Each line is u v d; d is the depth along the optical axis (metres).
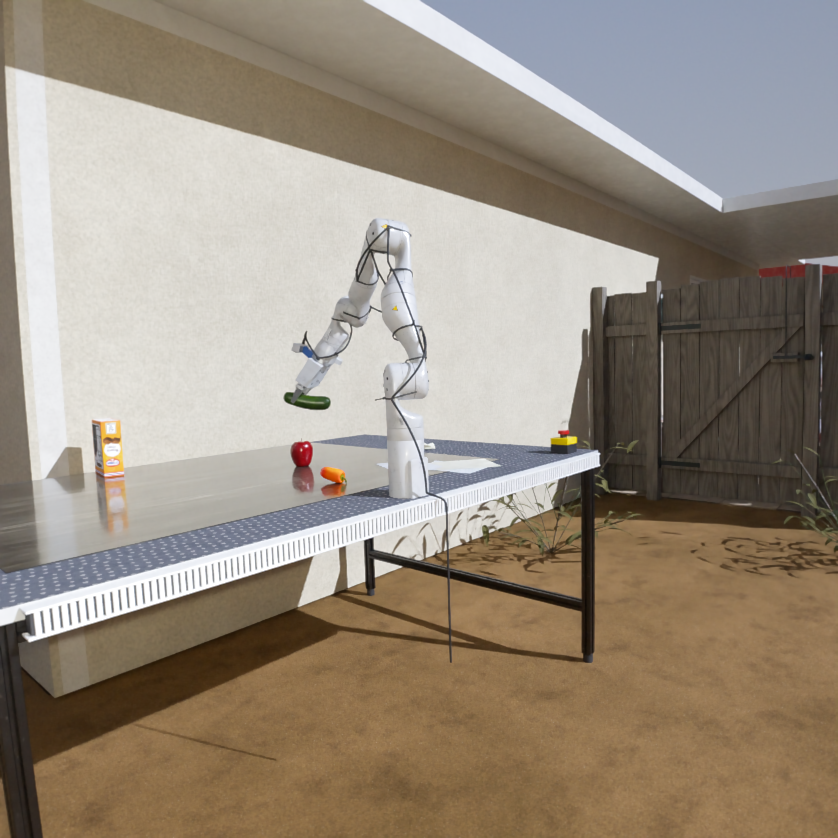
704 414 4.648
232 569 1.107
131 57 2.238
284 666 2.349
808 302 4.100
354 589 3.164
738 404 4.512
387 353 3.319
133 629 2.322
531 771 1.685
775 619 2.595
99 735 1.904
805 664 2.197
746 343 4.440
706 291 4.589
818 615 2.611
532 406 4.459
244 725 1.953
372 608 2.904
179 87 2.385
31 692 2.174
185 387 2.457
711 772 1.639
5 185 1.999
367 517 1.360
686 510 4.558
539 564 3.460
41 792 1.631
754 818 1.457
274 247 2.753
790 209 5.939
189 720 1.987
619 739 1.813
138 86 2.263
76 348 2.140
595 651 2.386
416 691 2.138
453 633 2.601
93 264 2.173
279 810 1.559
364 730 1.911
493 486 1.708
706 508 4.594
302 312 2.883
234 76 2.566
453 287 3.728
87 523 1.354
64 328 2.108
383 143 3.244
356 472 1.926
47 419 2.077
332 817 1.530
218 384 2.567
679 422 4.805
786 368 4.283
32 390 2.038
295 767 1.735
